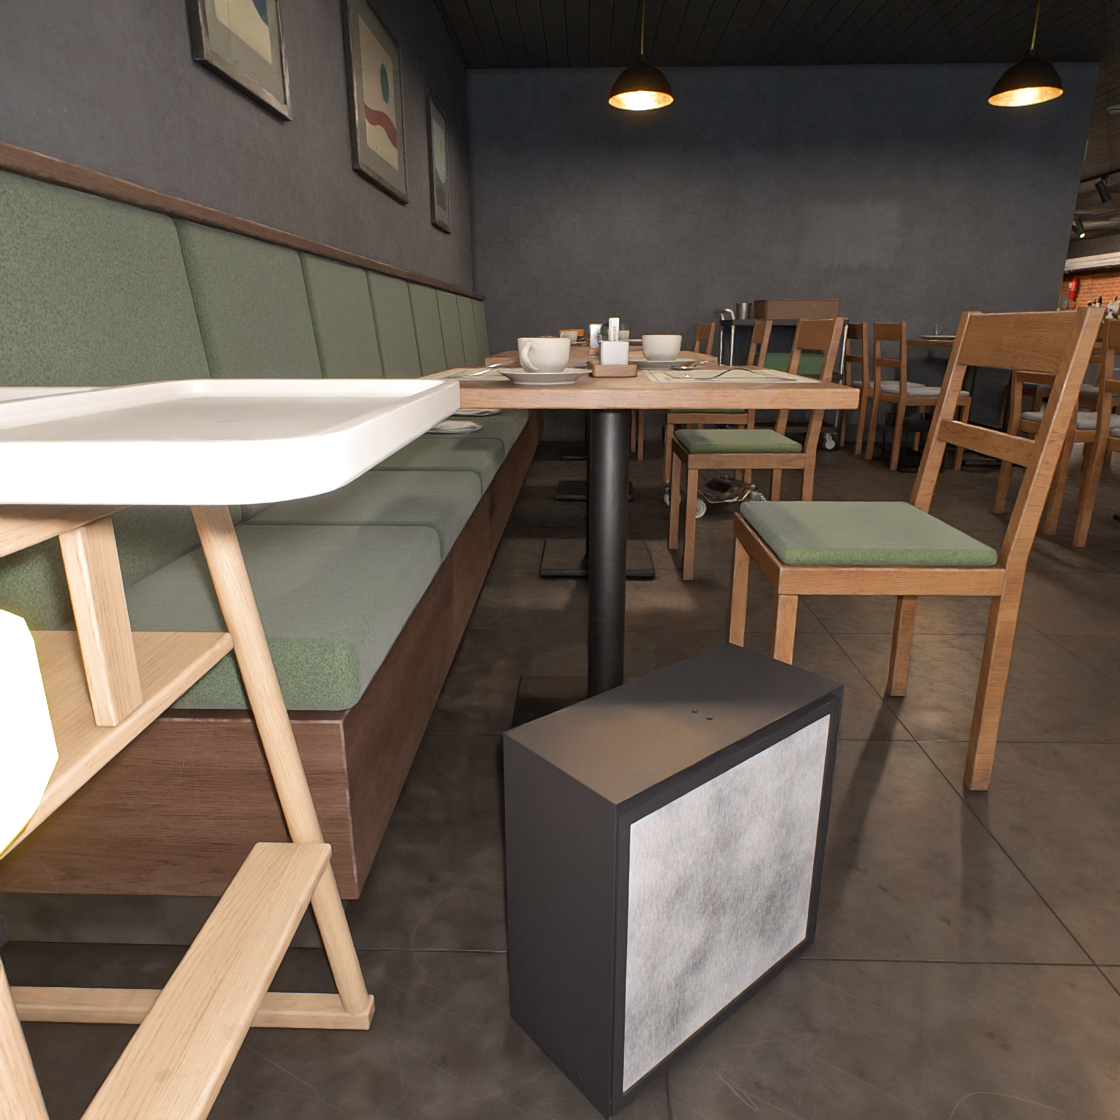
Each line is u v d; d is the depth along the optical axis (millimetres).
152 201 1272
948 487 4203
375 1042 943
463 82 5134
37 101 1145
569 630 2225
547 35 4635
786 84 5207
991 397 5757
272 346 1742
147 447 317
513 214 5491
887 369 5721
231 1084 890
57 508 504
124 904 1074
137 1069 593
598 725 877
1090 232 14318
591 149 5356
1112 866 1248
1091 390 4666
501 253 5569
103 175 1143
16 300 966
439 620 1628
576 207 5466
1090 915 1144
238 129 1810
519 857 886
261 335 1689
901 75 5171
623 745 835
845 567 1335
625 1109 861
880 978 1034
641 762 802
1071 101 5185
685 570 2654
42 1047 937
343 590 1139
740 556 1733
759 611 2371
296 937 1082
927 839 1314
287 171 2109
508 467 3112
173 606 1075
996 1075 900
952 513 3616
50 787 500
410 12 3571
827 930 1116
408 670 1340
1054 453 1266
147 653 703
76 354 1070
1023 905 1164
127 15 1369
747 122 5279
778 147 5318
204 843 1029
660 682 983
